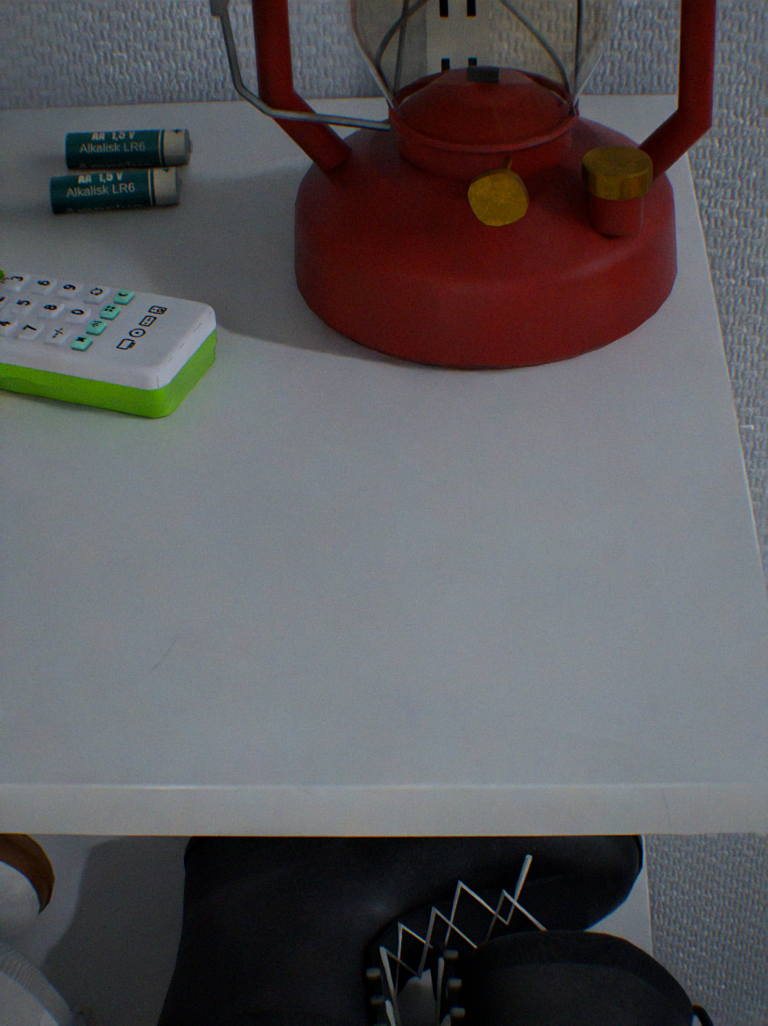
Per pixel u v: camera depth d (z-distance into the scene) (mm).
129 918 1067
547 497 641
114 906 1074
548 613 597
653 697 567
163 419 684
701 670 575
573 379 692
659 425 669
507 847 984
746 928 1186
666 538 622
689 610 595
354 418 679
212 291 747
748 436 980
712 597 599
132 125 857
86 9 863
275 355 711
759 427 977
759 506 1004
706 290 733
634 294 700
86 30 869
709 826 549
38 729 567
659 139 700
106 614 605
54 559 627
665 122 700
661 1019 916
